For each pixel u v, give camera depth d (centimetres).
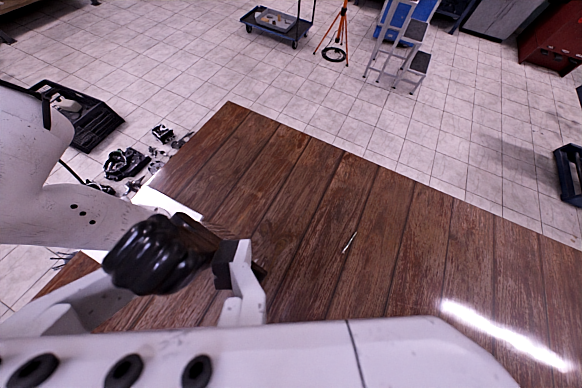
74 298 6.2
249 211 46.8
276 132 58.2
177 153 52.7
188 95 179.6
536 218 145.7
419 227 47.7
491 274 43.8
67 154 144.4
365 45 236.5
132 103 170.9
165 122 163.8
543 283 43.7
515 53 250.9
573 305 42.0
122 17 229.8
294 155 54.9
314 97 189.4
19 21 213.4
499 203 149.5
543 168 167.9
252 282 6.9
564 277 44.6
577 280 44.5
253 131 57.8
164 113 168.1
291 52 220.2
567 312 41.3
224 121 58.8
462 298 41.2
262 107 178.8
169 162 51.3
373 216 48.2
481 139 178.6
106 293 7.0
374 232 46.4
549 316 40.8
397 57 211.4
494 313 40.4
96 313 6.8
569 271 45.3
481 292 42.0
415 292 41.2
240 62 206.2
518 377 35.9
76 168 139.9
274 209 47.4
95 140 149.8
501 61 240.1
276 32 213.4
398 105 192.0
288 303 38.8
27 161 19.7
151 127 160.5
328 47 228.3
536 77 229.4
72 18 222.4
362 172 53.8
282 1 273.3
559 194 156.8
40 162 20.9
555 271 45.1
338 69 211.8
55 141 22.1
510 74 228.7
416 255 44.6
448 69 225.1
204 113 171.1
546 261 46.0
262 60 210.2
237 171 51.4
